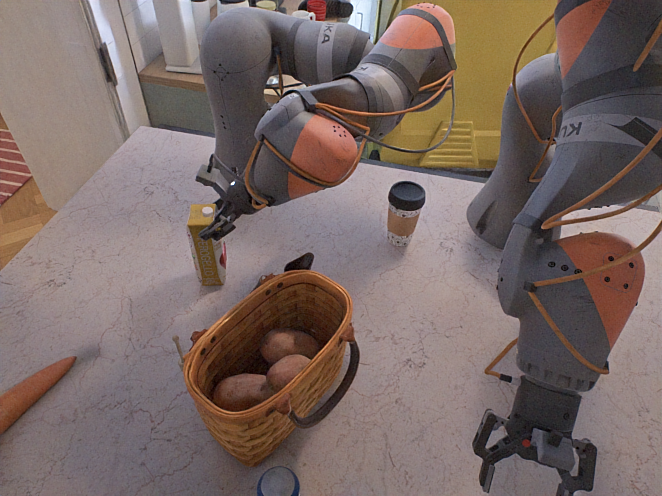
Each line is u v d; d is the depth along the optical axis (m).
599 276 0.579
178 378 0.950
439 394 0.944
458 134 2.574
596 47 0.597
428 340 1.030
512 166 1.118
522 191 1.134
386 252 1.206
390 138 2.581
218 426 0.719
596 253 0.590
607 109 0.586
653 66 0.575
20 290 1.088
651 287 1.155
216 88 1.099
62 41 1.791
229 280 1.127
